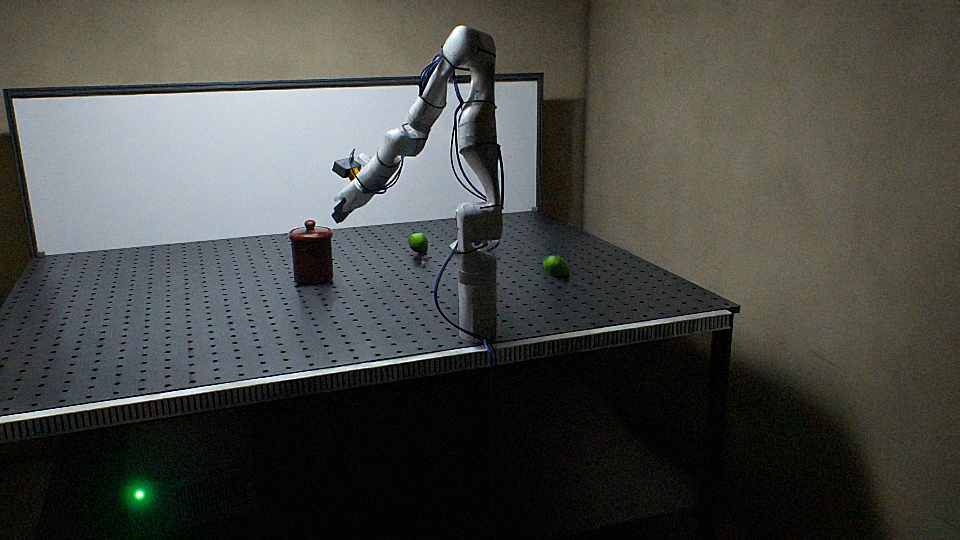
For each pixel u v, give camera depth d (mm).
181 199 2841
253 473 2318
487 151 1881
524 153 3250
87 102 2660
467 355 1886
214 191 2873
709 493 2323
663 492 2437
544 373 3288
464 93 3098
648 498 2407
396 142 2060
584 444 2723
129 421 1653
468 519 2313
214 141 2829
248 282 2416
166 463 2315
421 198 3148
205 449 2390
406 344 1927
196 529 2281
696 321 2093
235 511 2330
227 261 2640
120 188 2763
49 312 2175
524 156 3253
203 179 2849
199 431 2499
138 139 2743
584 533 2251
